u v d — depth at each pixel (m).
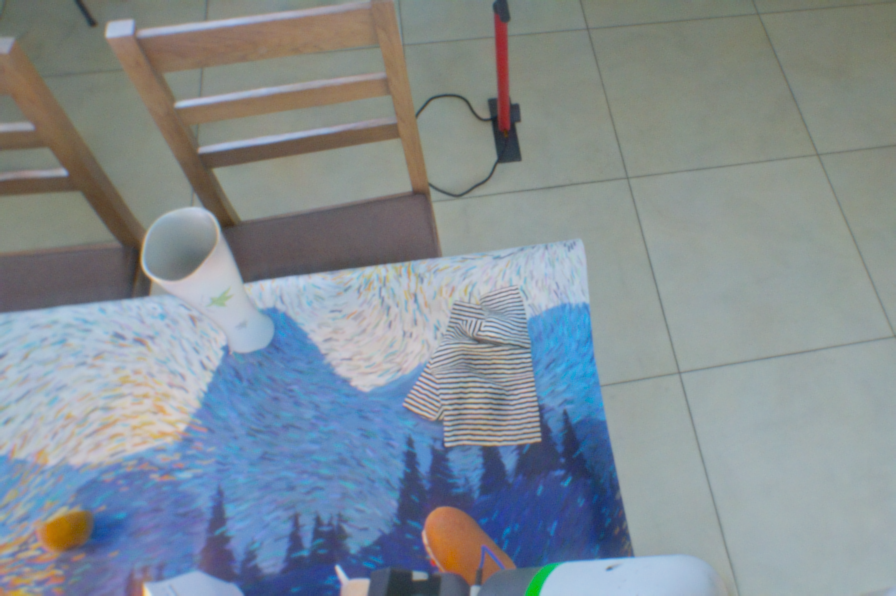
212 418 1.007
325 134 1.404
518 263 1.155
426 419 1.030
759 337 1.956
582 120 2.273
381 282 1.122
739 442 1.811
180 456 0.977
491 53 2.381
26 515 0.931
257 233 1.493
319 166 2.116
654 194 2.157
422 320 1.102
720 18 2.542
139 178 2.051
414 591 0.555
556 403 1.052
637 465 1.765
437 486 0.987
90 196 1.351
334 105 2.229
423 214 1.549
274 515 0.953
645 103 2.326
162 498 0.951
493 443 1.020
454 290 1.128
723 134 2.288
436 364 1.051
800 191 2.203
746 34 2.513
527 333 1.098
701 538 1.694
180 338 1.047
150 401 1.006
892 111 2.390
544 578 0.574
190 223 0.886
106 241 1.949
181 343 1.044
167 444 0.981
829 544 1.709
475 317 1.111
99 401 1.007
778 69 2.443
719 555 1.679
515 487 0.994
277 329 1.078
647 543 1.679
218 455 0.983
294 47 1.243
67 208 1.988
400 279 1.128
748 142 2.280
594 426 1.072
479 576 0.649
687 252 2.068
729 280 2.034
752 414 1.849
